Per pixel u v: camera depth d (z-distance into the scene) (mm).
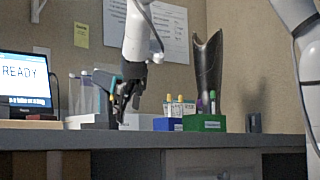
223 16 2809
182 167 1626
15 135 1152
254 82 2667
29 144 1175
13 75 1864
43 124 1322
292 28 1417
